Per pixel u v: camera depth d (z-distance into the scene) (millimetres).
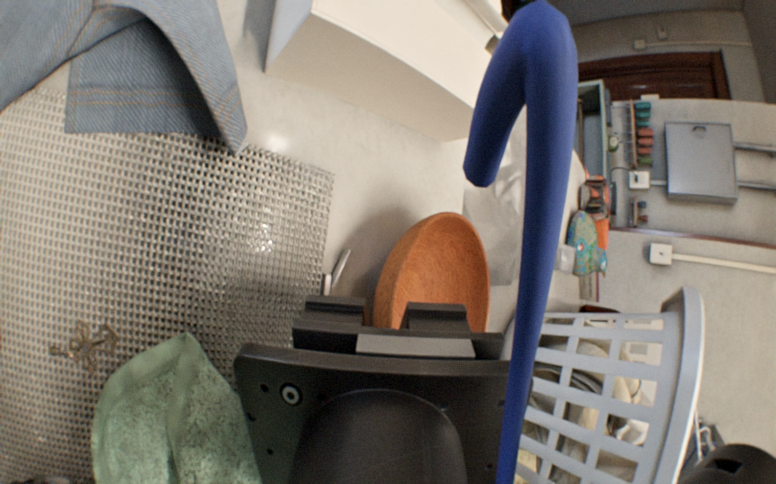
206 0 119
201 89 111
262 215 168
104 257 115
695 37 1387
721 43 1147
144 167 128
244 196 161
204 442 118
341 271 207
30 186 81
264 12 163
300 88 186
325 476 68
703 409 728
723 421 625
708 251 800
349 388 90
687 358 165
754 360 534
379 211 237
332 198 209
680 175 935
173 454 115
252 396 93
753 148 591
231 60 138
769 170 524
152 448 116
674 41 1587
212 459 117
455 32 180
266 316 181
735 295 663
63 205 96
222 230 162
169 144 137
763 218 572
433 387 89
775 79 591
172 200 141
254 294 167
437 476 69
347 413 83
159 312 136
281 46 145
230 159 157
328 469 69
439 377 87
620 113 1271
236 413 134
